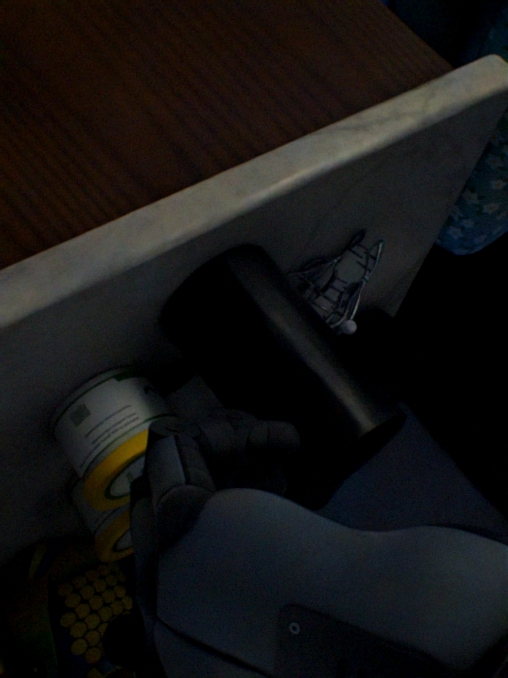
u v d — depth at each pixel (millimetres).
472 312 3240
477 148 535
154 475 237
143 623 275
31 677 562
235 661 201
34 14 477
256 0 515
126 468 433
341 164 436
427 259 3421
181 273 418
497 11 1394
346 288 491
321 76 487
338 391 394
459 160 532
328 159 433
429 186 534
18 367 390
